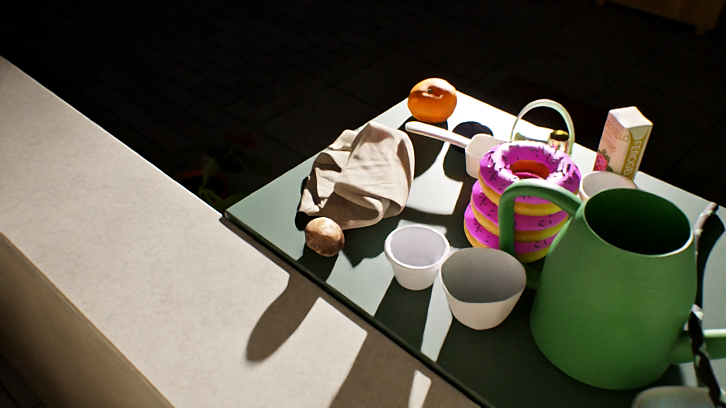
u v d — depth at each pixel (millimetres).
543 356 655
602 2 3172
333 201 816
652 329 574
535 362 650
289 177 868
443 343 667
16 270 967
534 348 662
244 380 644
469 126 914
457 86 2670
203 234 796
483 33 3004
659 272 551
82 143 937
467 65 2793
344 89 2662
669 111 2514
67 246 784
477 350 661
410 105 945
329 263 751
